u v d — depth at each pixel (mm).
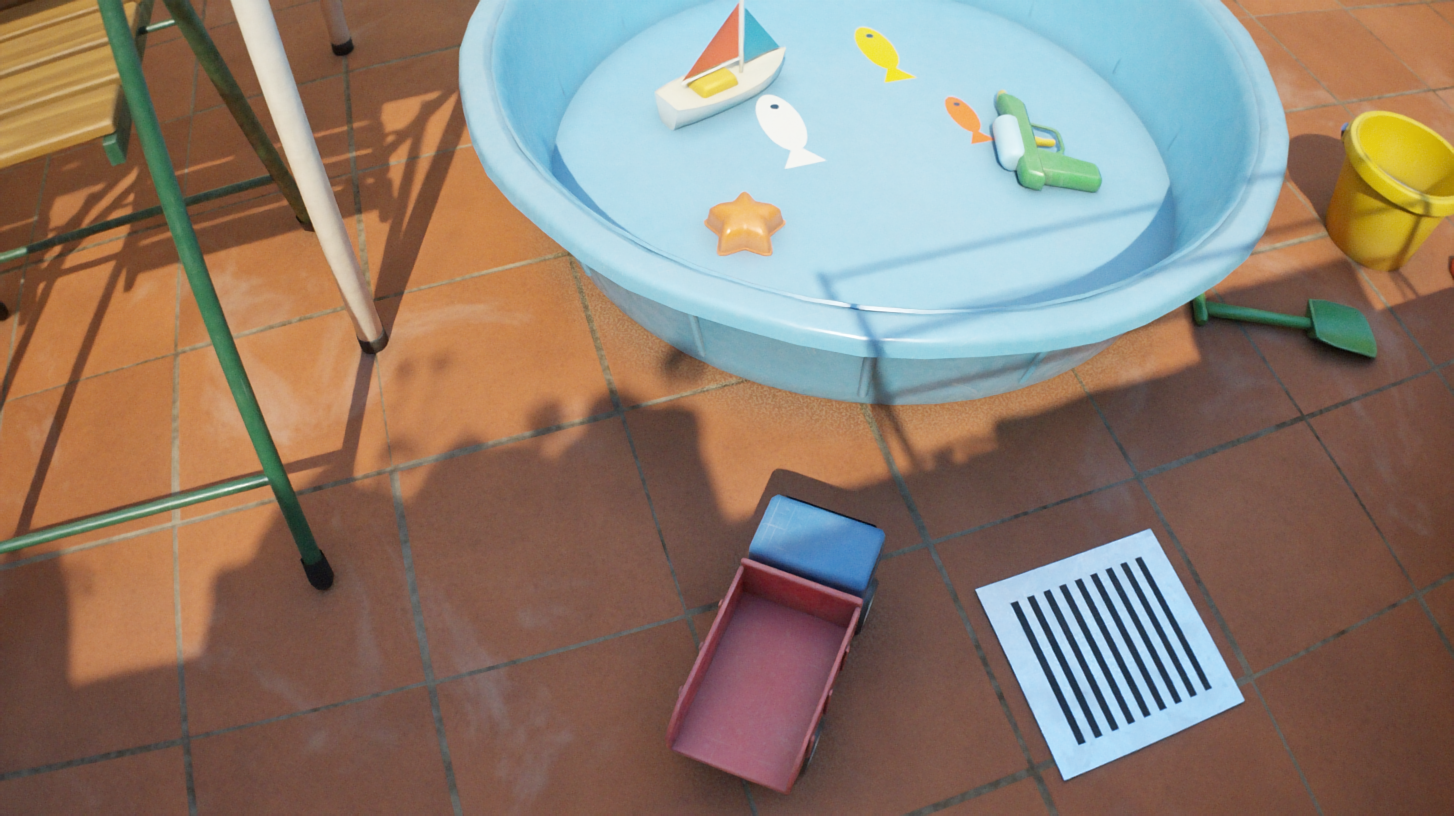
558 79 1331
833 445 1056
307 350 1134
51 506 1008
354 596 954
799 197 1255
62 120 674
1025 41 1465
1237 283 1192
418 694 897
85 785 828
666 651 924
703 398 1092
